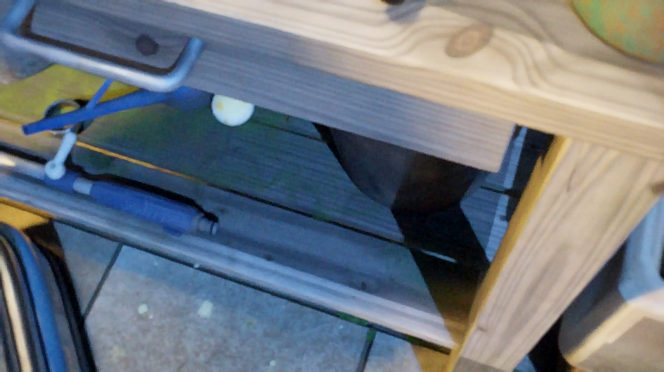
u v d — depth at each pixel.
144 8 0.348
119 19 0.440
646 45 0.292
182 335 1.128
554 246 0.477
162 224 0.859
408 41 0.315
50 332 1.002
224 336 1.124
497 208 0.870
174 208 0.852
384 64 0.318
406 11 0.322
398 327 0.818
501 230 0.857
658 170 0.362
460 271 0.837
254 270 0.853
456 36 0.314
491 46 0.311
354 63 0.326
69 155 0.941
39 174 0.896
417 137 0.437
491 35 0.313
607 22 0.296
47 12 0.464
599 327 0.715
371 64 0.322
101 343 1.130
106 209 0.902
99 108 0.836
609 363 0.779
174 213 0.849
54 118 0.783
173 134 0.946
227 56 0.433
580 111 0.298
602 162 0.373
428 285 0.832
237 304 1.146
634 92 0.296
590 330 0.737
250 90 0.459
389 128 0.439
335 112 0.446
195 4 0.332
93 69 0.424
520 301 0.586
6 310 0.968
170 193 0.906
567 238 0.461
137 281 1.173
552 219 0.446
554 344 1.088
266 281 0.847
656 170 0.363
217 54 0.435
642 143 0.302
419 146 0.446
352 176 0.865
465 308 0.817
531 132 0.915
